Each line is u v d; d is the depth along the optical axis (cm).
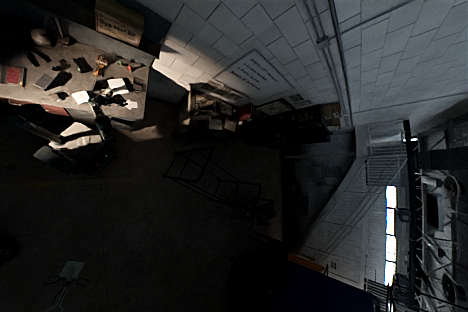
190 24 104.9
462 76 145.4
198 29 110.3
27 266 116.1
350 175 427.1
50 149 73.6
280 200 560.8
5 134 112.7
